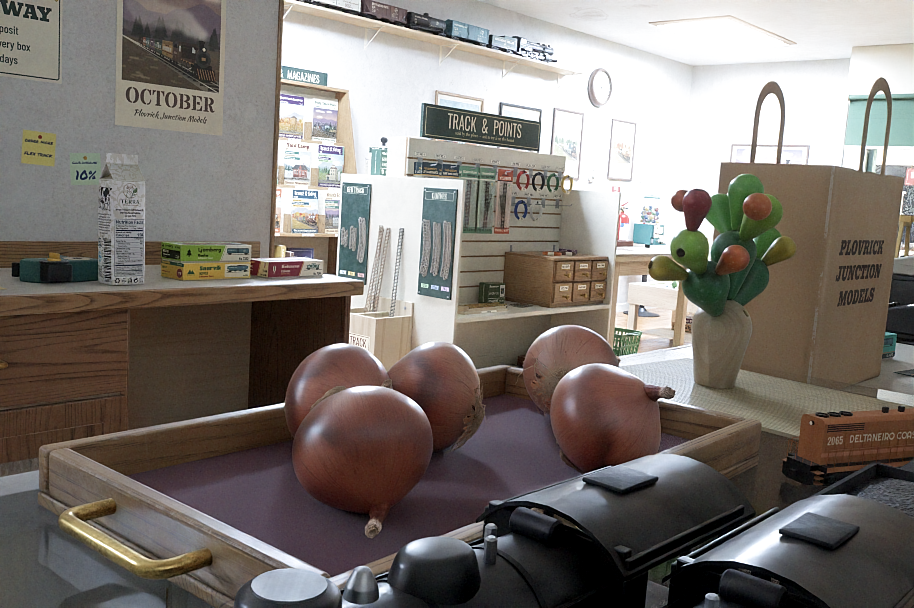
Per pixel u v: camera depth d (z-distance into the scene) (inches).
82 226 84.48
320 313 90.65
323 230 230.74
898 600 9.66
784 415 31.94
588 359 26.77
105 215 71.18
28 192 80.45
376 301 165.82
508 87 295.63
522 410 29.05
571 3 274.94
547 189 191.96
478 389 23.62
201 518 15.78
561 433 21.47
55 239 82.77
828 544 10.00
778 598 8.91
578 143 328.29
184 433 21.56
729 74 371.88
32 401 65.77
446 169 163.95
